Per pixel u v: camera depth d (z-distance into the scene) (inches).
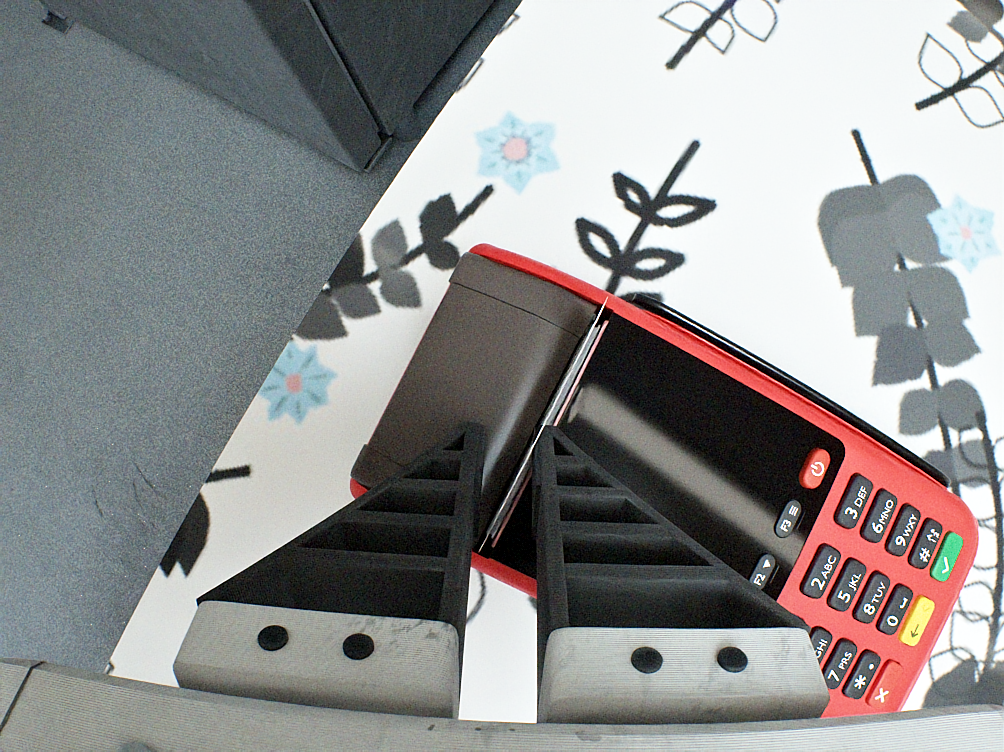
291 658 3.57
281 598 4.43
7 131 43.91
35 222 42.64
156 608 8.52
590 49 8.62
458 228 8.56
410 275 8.57
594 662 3.62
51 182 42.82
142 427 40.17
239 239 40.62
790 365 7.99
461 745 3.00
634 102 8.49
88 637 39.35
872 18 8.27
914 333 7.85
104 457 40.29
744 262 8.16
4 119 44.09
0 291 42.46
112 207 41.94
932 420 7.73
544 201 8.48
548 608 4.00
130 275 41.26
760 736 3.01
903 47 8.18
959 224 7.90
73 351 41.24
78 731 2.85
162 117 42.21
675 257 8.25
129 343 40.80
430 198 8.64
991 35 8.06
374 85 30.28
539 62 8.67
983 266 7.81
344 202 40.11
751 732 3.03
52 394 41.15
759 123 8.30
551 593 4.10
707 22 8.50
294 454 8.51
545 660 3.93
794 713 3.51
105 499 40.03
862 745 2.91
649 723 3.56
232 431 39.50
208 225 40.96
